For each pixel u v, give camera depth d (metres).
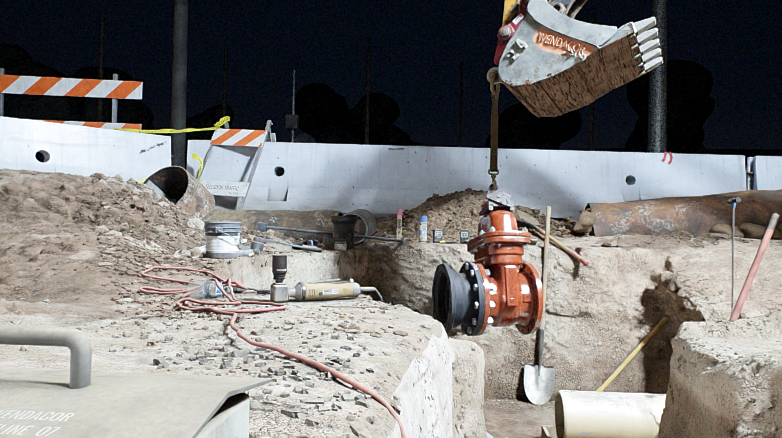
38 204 3.673
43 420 0.430
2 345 1.206
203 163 6.104
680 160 6.503
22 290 2.165
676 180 6.474
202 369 1.040
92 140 5.474
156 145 5.865
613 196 6.397
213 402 0.459
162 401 0.460
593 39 2.781
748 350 1.691
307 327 1.538
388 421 0.880
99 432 0.413
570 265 4.552
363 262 4.427
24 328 0.489
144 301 2.094
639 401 3.041
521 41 2.949
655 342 4.416
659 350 4.402
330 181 6.232
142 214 3.887
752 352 1.663
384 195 6.211
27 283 2.304
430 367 1.545
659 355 4.391
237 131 6.191
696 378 1.644
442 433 1.557
